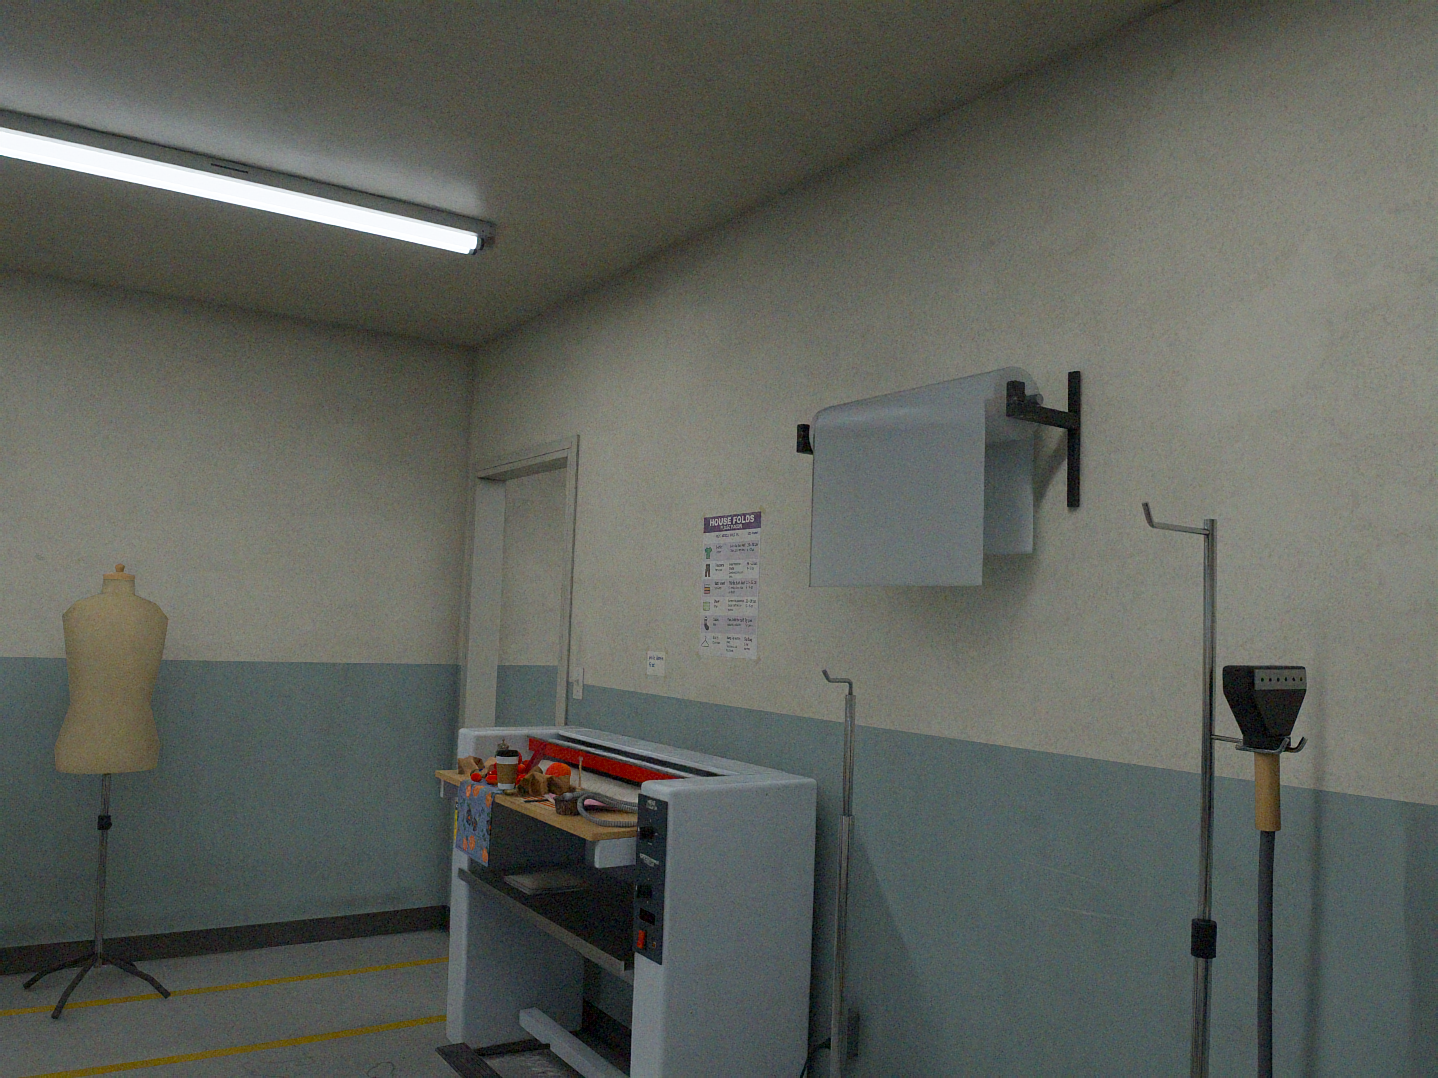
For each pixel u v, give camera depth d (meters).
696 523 3.377
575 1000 3.614
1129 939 2.017
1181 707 1.967
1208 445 1.959
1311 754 1.761
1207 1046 1.528
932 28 2.207
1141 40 2.130
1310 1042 1.718
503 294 4.212
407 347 4.910
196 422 4.396
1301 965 1.743
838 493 2.822
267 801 4.494
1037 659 2.250
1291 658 1.802
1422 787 1.612
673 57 2.370
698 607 3.334
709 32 2.260
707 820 2.513
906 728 2.554
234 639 4.448
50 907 4.025
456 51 2.369
